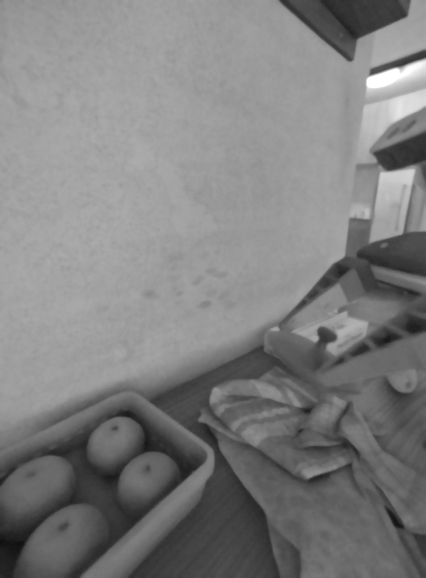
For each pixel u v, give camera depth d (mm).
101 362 387
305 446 320
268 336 205
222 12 406
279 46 497
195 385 484
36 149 290
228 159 469
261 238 571
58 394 355
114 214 358
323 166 678
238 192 500
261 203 549
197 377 525
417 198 3347
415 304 158
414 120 182
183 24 370
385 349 147
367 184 3956
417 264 187
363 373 156
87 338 366
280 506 247
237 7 422
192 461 300
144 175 374
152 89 359
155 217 398
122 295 388
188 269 458
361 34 625
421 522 267
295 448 317
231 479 316
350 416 352
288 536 226
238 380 401
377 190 3565
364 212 3933
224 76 430
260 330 635
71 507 238
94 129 322
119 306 388
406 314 159
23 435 337
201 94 409
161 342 451
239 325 579
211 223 472
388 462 323
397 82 3145
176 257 437
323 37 568
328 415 351
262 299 616
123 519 272
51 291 326
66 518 229
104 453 296
